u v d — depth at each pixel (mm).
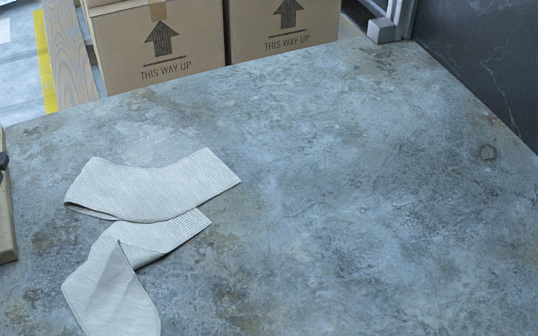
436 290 449
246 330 425
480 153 569
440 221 503
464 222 501
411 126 599
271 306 440
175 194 520
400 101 631
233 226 499
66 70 1858
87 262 450
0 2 2361
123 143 578
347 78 661
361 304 441
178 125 598
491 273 460
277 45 1775
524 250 477
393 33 714
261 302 443
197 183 534
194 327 426
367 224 501
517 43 545
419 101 631
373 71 673
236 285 455
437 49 685
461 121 607
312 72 669
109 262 448
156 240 484
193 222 499
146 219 498
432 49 695
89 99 1736
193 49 1655
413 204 518
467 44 625
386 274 462
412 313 434
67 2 2232
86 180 526
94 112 616
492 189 532
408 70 676
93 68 2072
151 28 1544
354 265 469
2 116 1872
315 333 423
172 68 1674
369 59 692
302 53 700
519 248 478
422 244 484
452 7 628
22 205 515
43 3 2237
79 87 1784
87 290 437
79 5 2437
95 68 2072
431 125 601
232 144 577
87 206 506
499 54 577
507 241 485
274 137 584
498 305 436
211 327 426
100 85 1991
